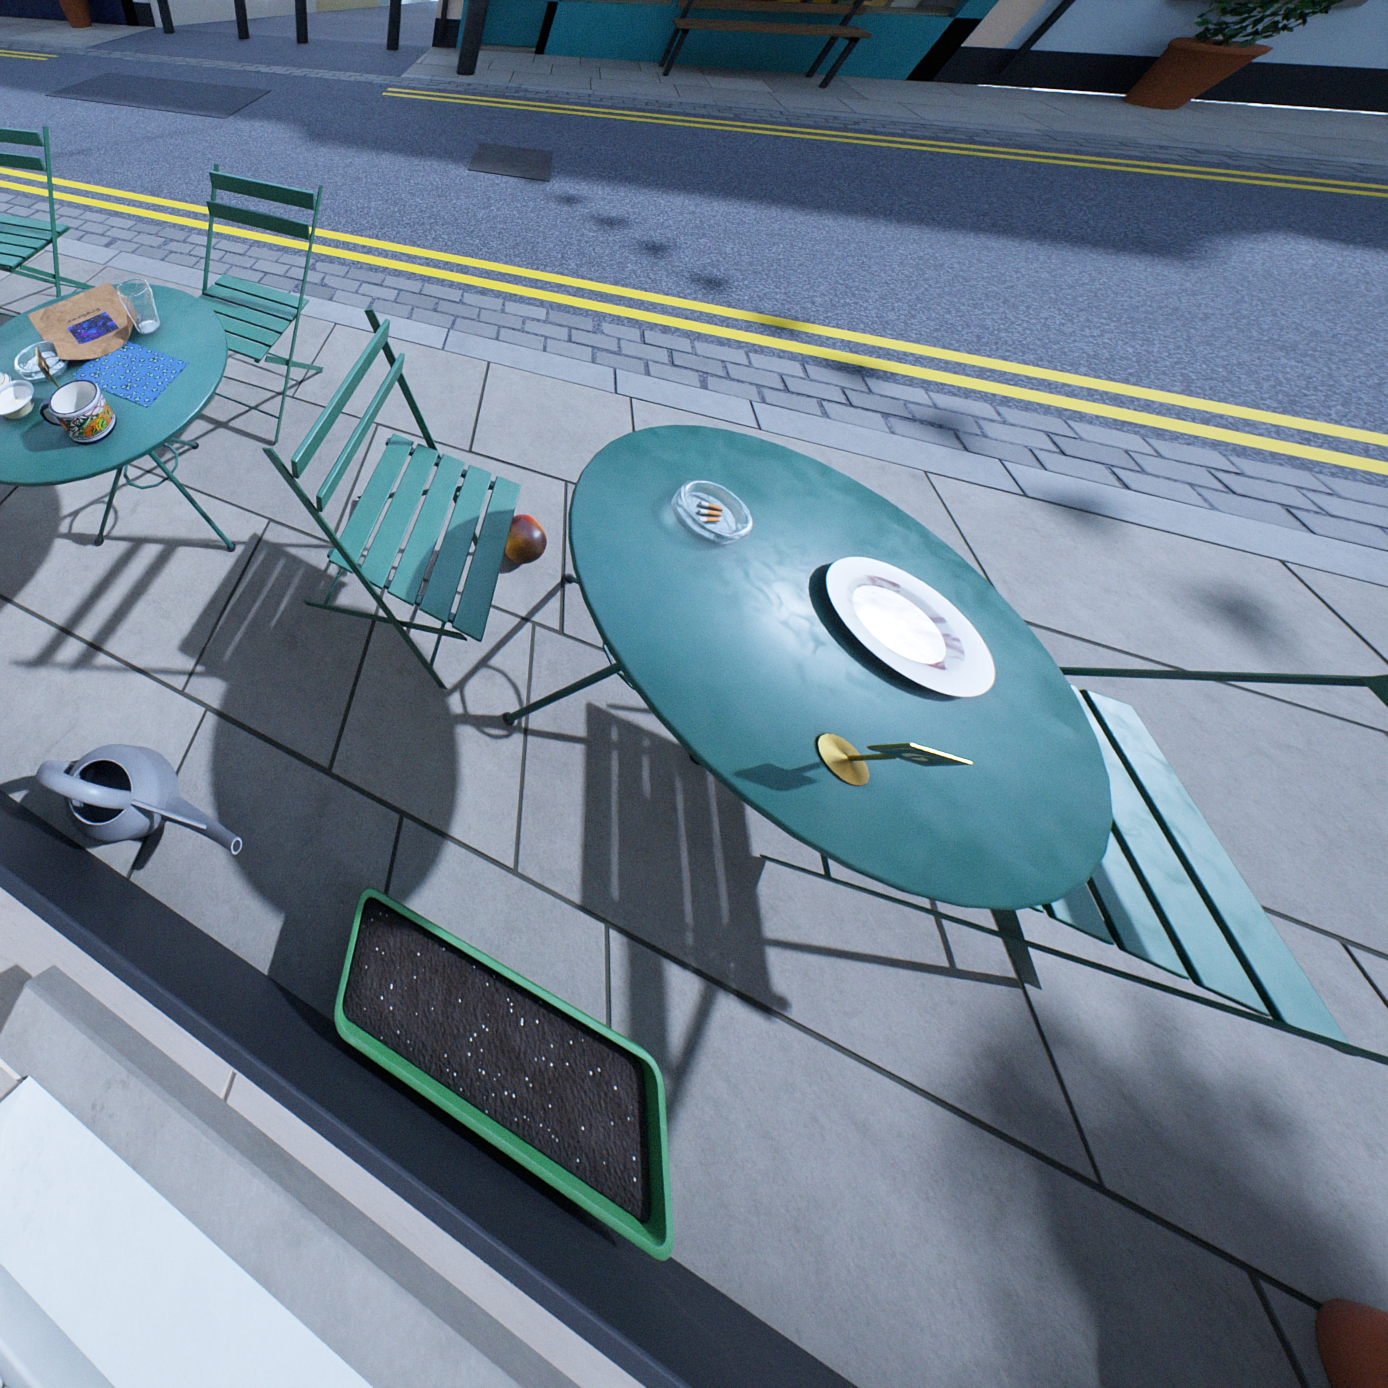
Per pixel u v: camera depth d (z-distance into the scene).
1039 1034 0.795
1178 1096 0.750
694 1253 0.668
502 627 1.246
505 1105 0.683
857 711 0.546
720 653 0.590
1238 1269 0.655
